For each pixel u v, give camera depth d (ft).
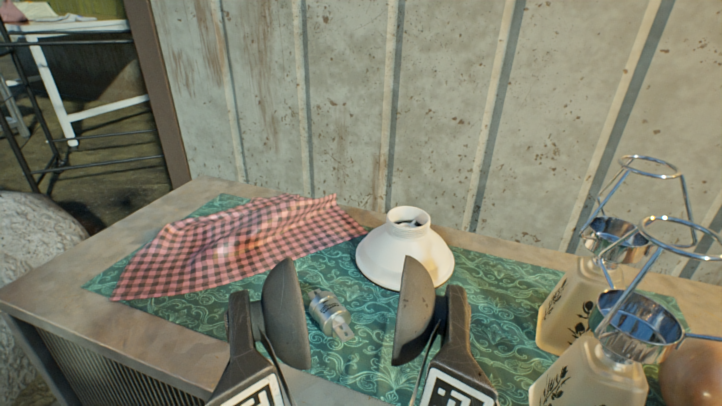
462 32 2.430
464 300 0.410
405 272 0.407
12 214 3.817
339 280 1.319
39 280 1.288
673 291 1.316
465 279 1.339
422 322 0.393
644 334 0.708
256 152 3.536
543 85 2.405
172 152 3.924
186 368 1.006
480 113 2.629
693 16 1.998
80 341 1.114
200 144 3.747
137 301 1.209
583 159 2.528
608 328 0.666
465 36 2.435
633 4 2.062
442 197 3.049
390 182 3.170
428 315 0.401
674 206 2.463
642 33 2.116
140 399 1.259
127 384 1.255
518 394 0.959
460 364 0.339
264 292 0.411
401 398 0.942
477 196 2.957
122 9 9.772
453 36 2.460
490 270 1.386
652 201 2.497
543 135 2.547
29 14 9.113
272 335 0.391
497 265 1.412
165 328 1.121
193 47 3.234
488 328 1.146
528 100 2.478
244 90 3.255
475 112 2.638
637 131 2.339
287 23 2.829
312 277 1.329
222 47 3.150
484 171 2.833
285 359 0.396
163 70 3.452
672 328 0.678
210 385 0.965
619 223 0.974
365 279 1.326
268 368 0.330
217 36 3.104
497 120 2.618
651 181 2.443
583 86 2.329
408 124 2.859
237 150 3.626
